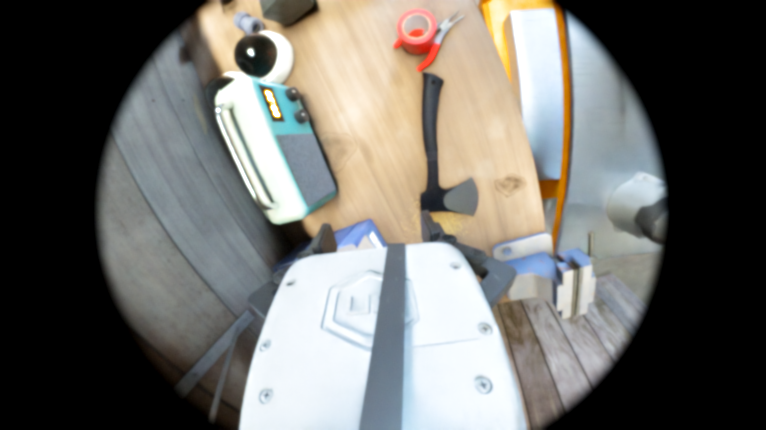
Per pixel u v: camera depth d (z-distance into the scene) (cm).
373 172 41.3
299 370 5.6
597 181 39.9
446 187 39.3
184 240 31.2
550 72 63.7
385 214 44.8
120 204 22.9
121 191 23.3
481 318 6.7
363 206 45.1
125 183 24.0
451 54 29.2
